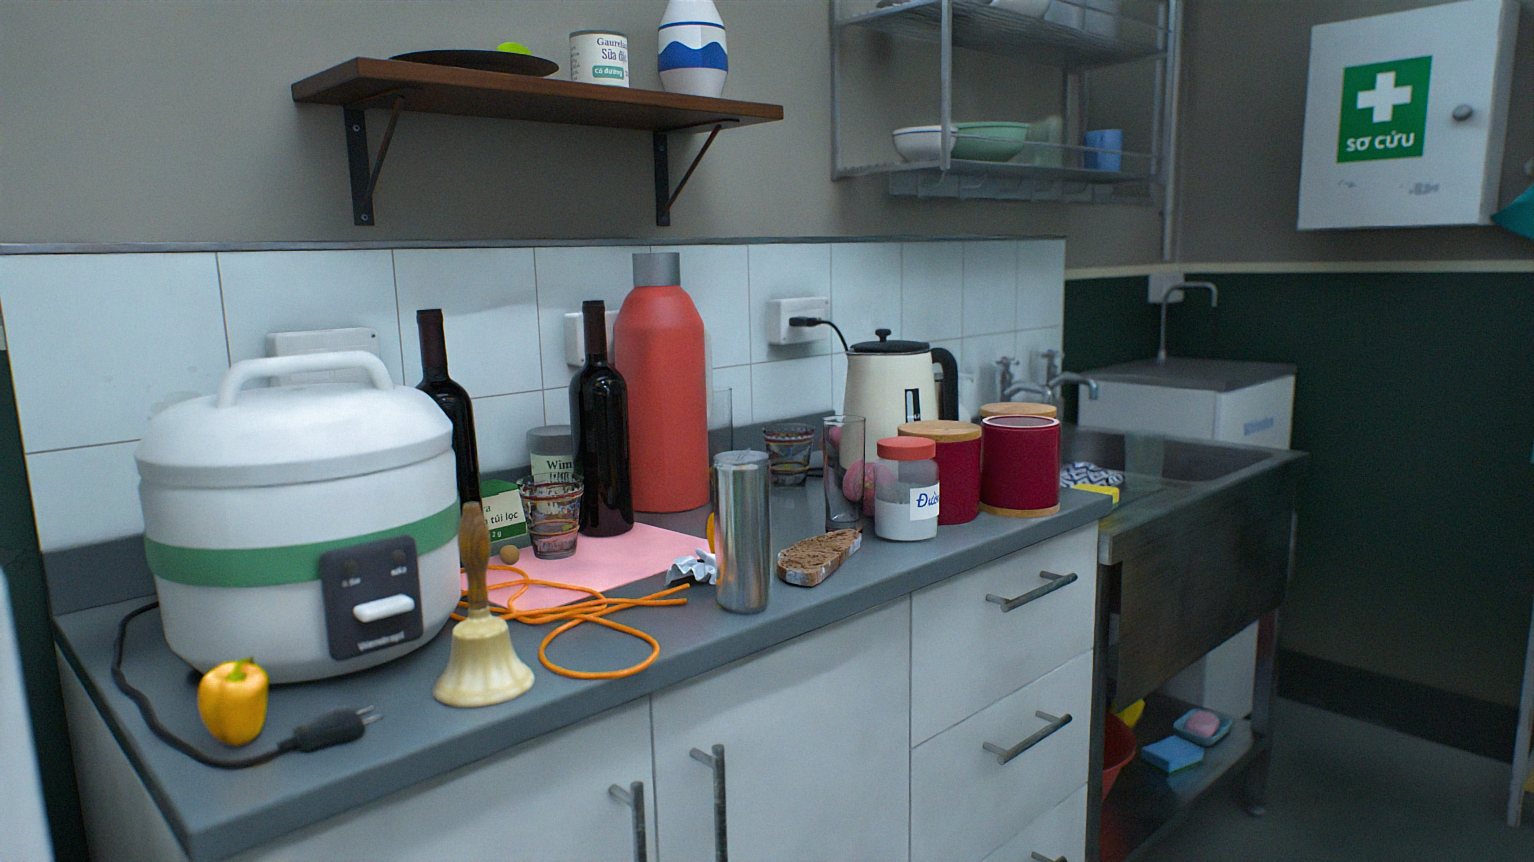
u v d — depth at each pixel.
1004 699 1.329
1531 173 2.120
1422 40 2.109
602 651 0.902
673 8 1.340
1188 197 2.663
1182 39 2.578
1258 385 2.247
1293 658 2.631
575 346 1.396
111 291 1.035
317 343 1.151
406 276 1.247
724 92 1.566
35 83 0.977
